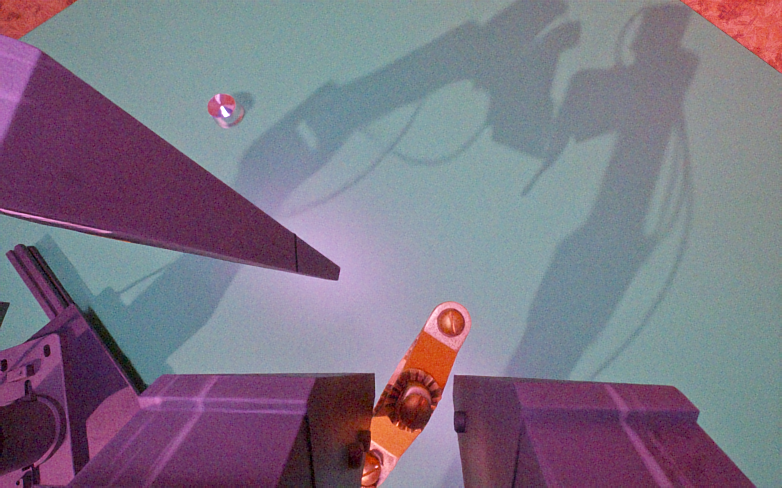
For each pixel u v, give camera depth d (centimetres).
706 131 48.3
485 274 44.1
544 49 51.6
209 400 5.1
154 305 43.6
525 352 41.9
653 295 43.3
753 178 46.7
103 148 6.3
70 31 53.1
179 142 48.7
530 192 46.5
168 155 7.3
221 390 5.3
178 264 44.7
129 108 49.9
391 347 42.2
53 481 36.0
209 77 51.0
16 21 51.4
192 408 5.2
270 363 41.9
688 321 42.5
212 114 47.2
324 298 43.6
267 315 43.2
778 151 47.5
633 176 46.9
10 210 6.0
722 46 51.4
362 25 52.8
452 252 44.8
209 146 48.5
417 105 49.6
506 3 53.5
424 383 12.8
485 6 53.4
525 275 44.0
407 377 12.7
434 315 14.7
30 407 35.6
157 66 51.5
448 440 39.8
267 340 42.5
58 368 38.5
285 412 5.1
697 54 51.1
